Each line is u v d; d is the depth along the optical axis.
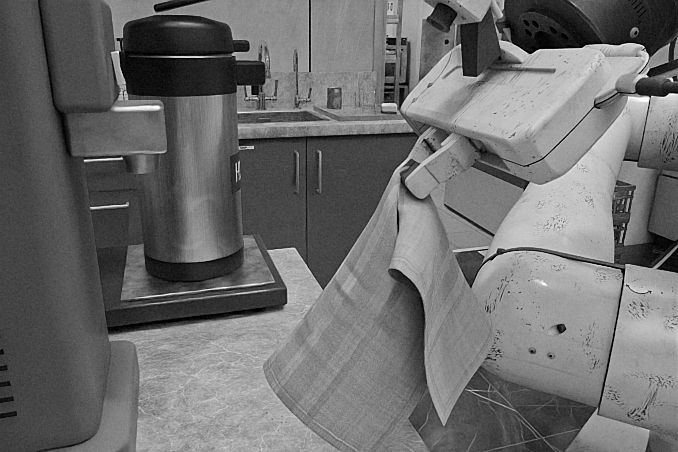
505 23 0.398
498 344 0.468
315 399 0.391
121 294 0.731
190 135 0.707
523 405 2.003
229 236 0.785
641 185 3.496
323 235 2.240
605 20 0.319
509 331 0.461
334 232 2.251
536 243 0.503
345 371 0.382
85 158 1.874
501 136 0.291
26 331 0.405
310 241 2.231
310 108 2.606
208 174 0.734
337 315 0.384
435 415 1.944
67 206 0.410
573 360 0.439
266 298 0.763
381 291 0.368
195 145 0.714
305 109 2.565
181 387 0.609
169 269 0.766
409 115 0.431
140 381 0.618
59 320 0.411
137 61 0.681
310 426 0.395
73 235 0.425
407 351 0.376
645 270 0.455
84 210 0.488
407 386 0.383
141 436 0.532
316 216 2.204
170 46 0.668
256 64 0.759
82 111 0.396
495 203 3.680
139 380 0.620
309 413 0.394
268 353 0.678
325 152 2.130
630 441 0.619
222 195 0.758
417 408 1.980
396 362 0.376
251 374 0.634
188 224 0.744
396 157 2.229
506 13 0.391
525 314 0.456
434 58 6.521
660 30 0.333
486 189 3.778
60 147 0.403
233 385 0.613
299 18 2.534
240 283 0.769
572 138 0.281
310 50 2.597
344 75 2.661
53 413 0.432
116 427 0.471
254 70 0.761
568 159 0.283
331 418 0.391
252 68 0.759
